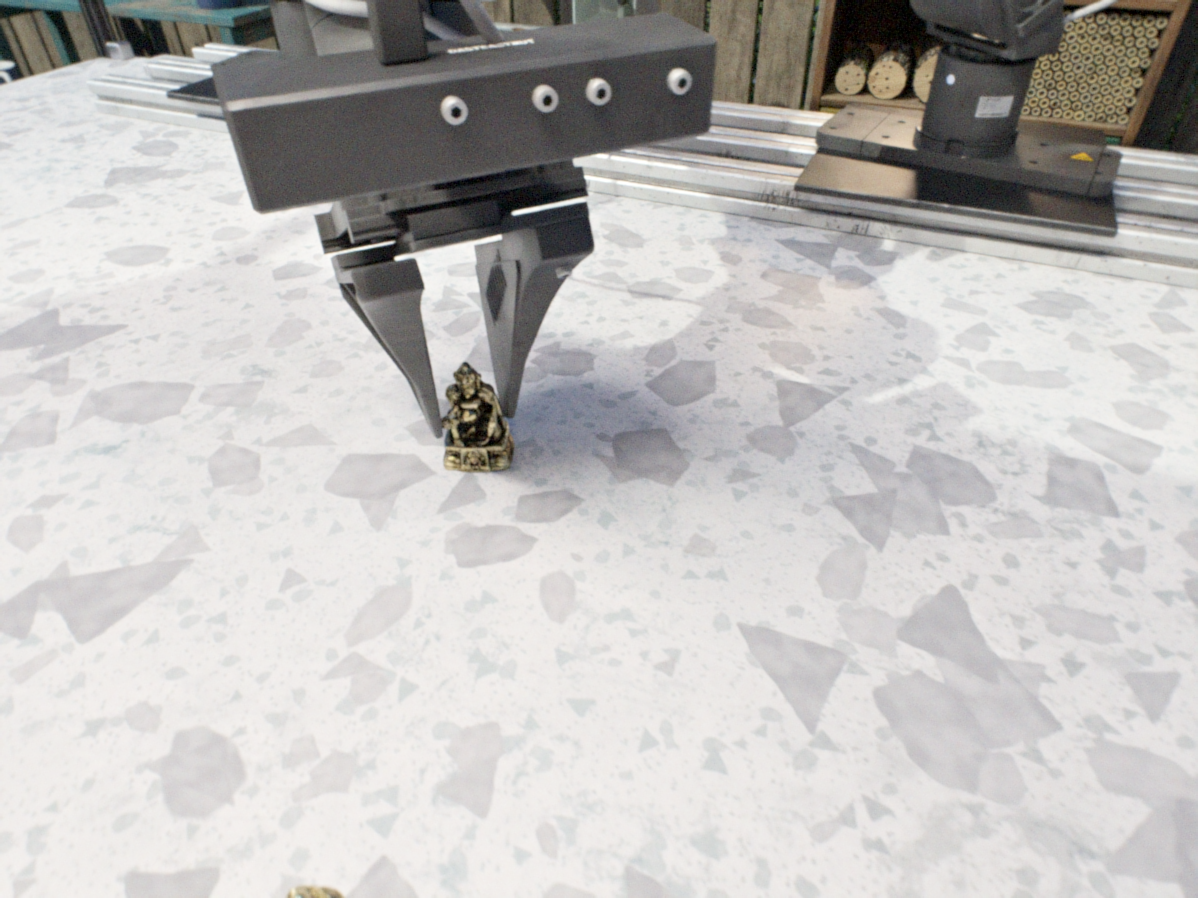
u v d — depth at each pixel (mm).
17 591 316
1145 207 538
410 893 228
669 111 216
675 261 532
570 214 264
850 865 232
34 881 231
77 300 499
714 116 686
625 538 335
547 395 415
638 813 245
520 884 229
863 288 501
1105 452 375
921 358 438
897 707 272
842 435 387
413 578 319
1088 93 1376
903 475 364
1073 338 453
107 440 390
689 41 207
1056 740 262
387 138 190
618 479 364
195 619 304
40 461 378
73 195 632
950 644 292
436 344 455
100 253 551
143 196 629
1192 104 1575
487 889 228
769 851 236
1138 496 351
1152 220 502
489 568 323
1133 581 314
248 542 336
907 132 587
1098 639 293
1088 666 284
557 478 365
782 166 581
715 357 441
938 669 284
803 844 237
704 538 335
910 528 338
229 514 349
